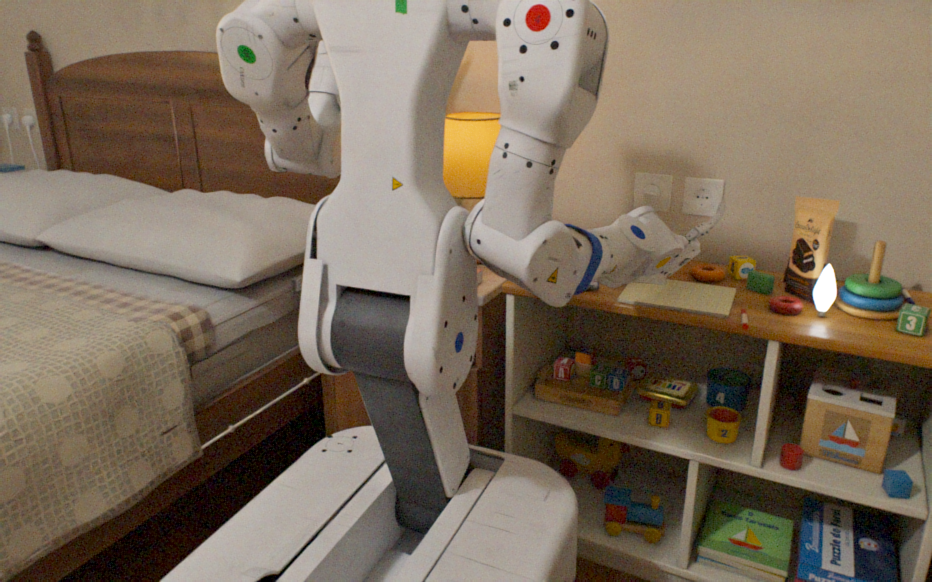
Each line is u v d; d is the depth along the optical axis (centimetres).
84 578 154.6
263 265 158.7
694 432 143.6
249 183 212.4
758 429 129.8
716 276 144.4
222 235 162.2
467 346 102.9
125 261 171.8
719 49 145.9
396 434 111.6
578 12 78.3
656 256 117.0
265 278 165.0
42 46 242.4
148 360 135.5
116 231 172.3
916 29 129.4
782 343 135.8
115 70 225.7
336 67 93.7
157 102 220.3
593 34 83.3
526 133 84.3
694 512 143.1
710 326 127.5
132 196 211.8
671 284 142.5
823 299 125.5
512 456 130.1
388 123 92.2
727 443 139.8
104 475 127.2
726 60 145.9
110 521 131.1
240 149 210.2
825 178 143.5
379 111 92.4
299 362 172.5
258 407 162.0
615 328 172.7
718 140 151.1
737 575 144.1
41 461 117.3
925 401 141.8
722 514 155.6
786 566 140.5
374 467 127.2
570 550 114.9
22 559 116.3
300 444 203.3
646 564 149.4
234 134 209.6
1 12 251.9
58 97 242.0
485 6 84.6
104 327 139.3
